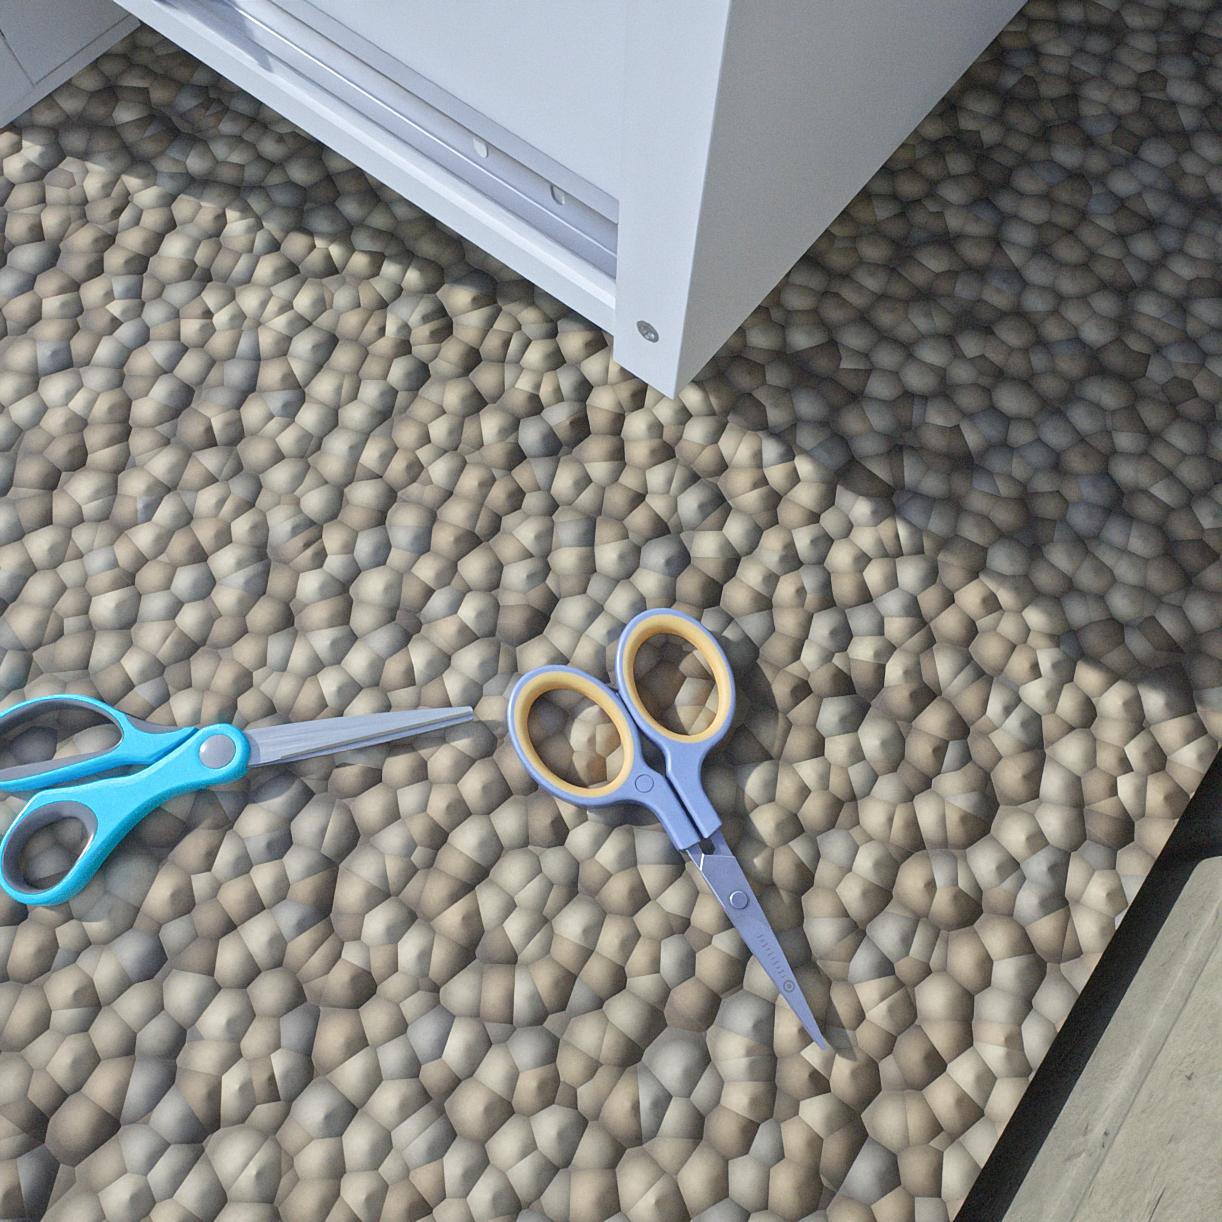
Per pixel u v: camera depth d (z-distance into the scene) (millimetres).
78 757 357
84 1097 328
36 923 345
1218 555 409
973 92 490
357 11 290
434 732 373
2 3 430
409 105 308
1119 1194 280
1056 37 504
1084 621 397
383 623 387
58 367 421
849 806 369
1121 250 460
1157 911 377
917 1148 330
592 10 233
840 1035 341
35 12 443
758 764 373
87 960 342
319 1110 328
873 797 370
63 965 341
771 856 361
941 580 401
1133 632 396
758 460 417
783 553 403
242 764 358
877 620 394
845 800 369
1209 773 419
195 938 345
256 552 395
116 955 343
